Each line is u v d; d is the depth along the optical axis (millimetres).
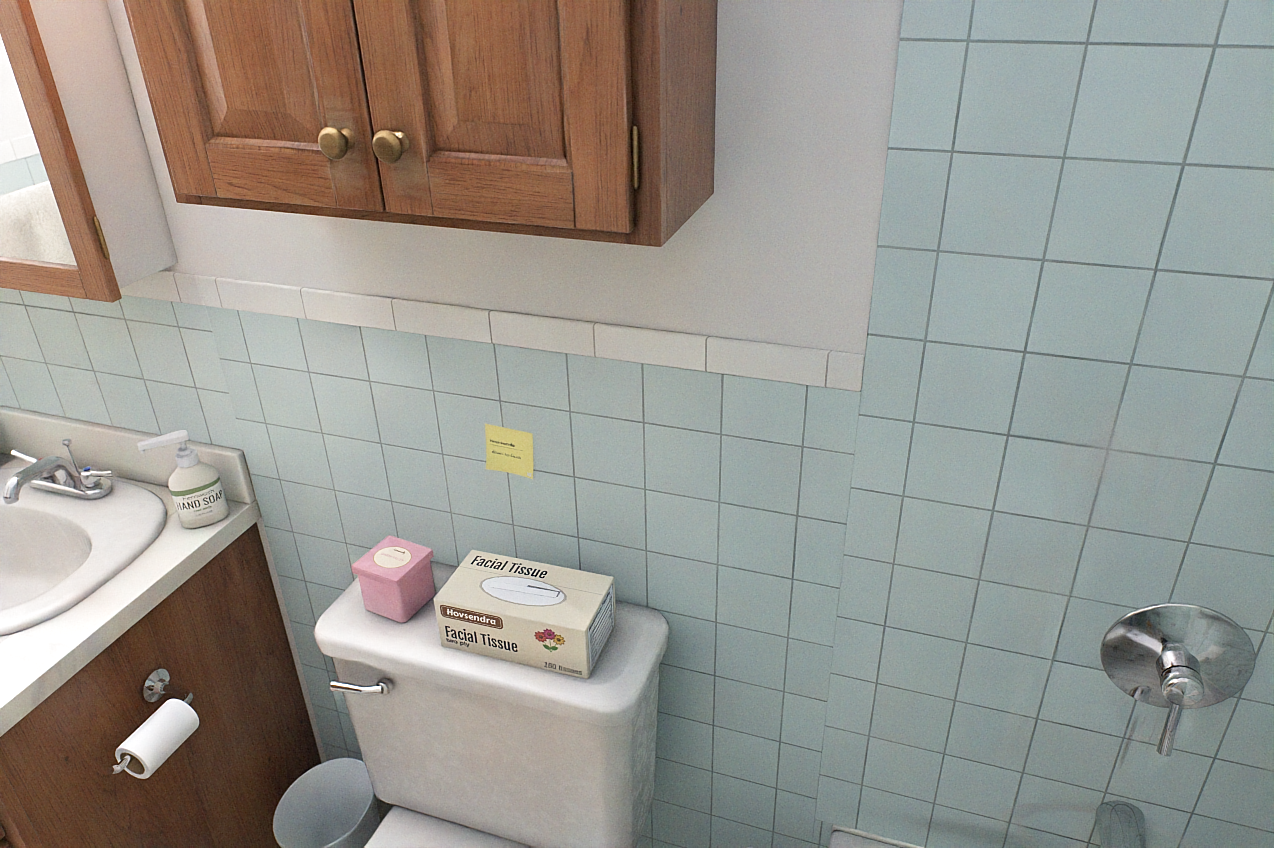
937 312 1057
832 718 1403
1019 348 1046
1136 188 932
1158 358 1002
